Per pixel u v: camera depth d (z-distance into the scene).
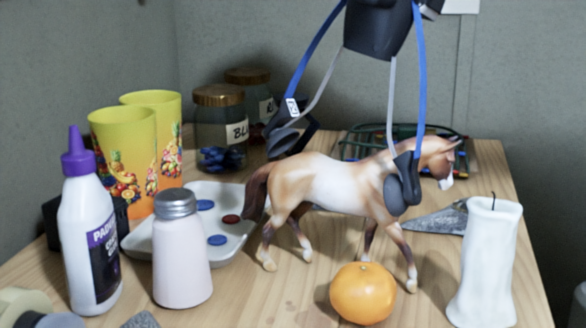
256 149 1.009
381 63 1.050
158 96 0.863
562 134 1.029
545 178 1.061
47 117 0.747
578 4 0.954
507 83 1.018
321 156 0.605
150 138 0.747
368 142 0.973
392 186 0.547
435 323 0.562
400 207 0.550
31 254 0.688
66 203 0.543
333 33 1.048
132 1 0.937
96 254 0.555
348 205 0.586
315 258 0.675
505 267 0.530
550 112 1.021
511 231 0.517
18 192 0.702
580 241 1.088
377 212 0.581
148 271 0.652
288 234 0.728
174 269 0.566
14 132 0.688
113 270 0.584
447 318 0.569
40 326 0.480
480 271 0.532
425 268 0.653
